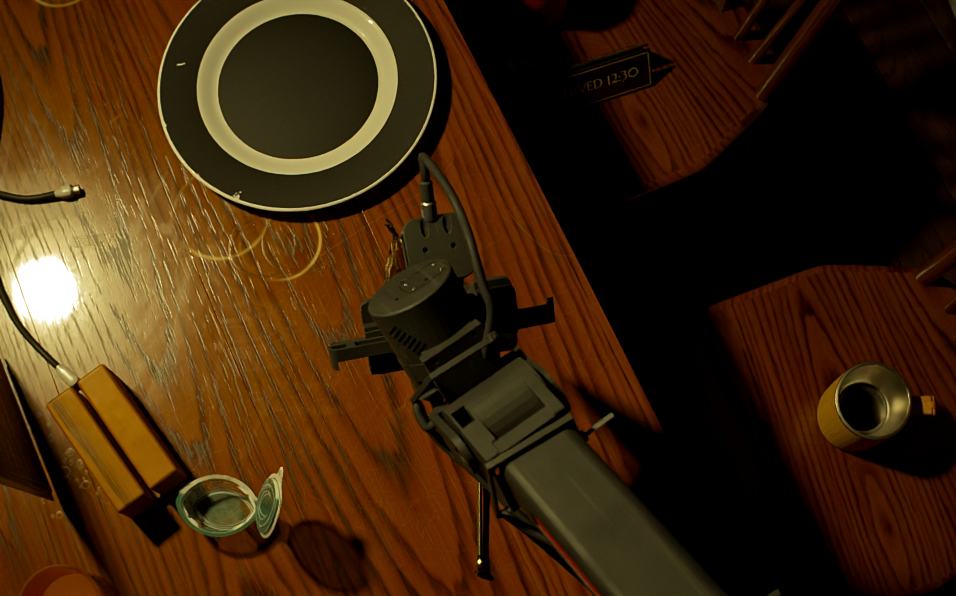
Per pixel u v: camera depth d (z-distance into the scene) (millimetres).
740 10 1607
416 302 826
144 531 1131
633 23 1600
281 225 1211
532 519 782
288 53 1251
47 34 1266
